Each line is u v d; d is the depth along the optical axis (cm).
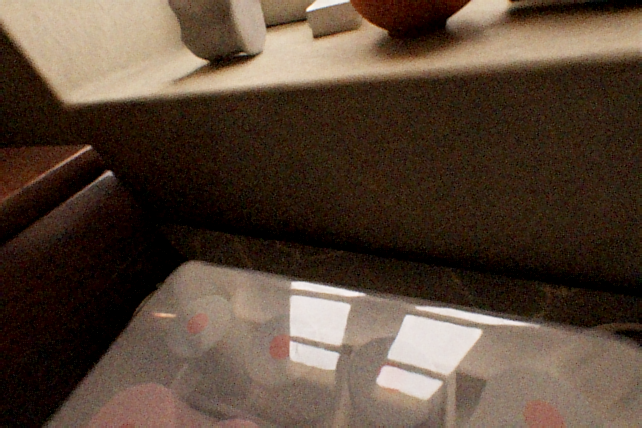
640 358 18.3
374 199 26.3
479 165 20.6
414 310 23.7
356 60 22.4
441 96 18.4
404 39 24.2
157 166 35.0
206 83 26.8
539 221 21.9
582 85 15.5
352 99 20.6
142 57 41.4
